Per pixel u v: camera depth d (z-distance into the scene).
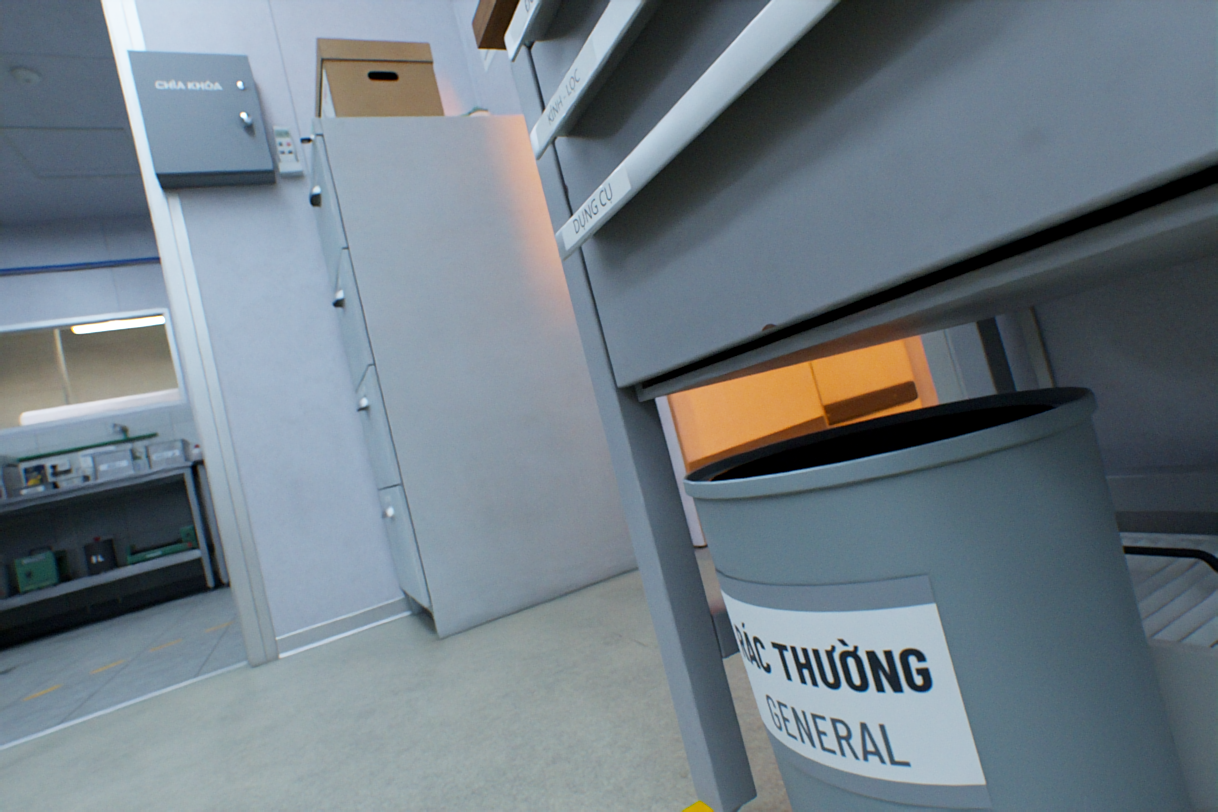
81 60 3.289
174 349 4.875
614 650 1.129
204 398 1.760
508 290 1.719
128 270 4.840
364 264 1.575
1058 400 0.439
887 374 2.867
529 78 0.578
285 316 1.882
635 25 0.413
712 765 0.533
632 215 0.475
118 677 2.049
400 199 1.638
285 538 1.788
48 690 2.145
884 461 0.333
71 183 4.301
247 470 1.777
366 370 1.604
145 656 2.317
